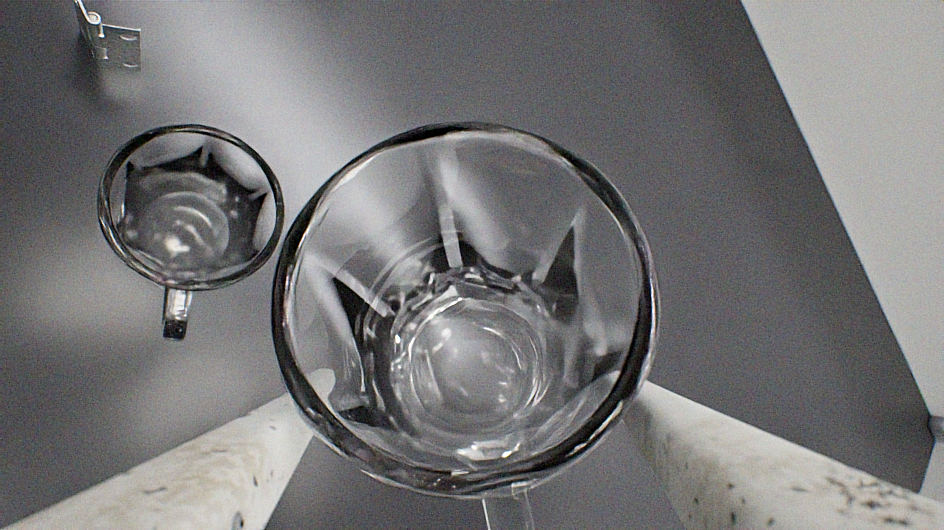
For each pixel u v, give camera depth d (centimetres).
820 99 61.7
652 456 8.3
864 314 71.5
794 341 61.9
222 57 31.0
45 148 26.4
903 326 74.1
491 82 41.1
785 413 59.9
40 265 26.0
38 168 26.2
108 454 27.0
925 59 52.9
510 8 42.6
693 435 7.4
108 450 27.0
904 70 54.7
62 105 26.9
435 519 36.3
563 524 42.2
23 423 25.3
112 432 27.1
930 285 67.8
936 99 54.5
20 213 25.7
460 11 40.0
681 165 52.8
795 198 63.9
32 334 25.7
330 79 34.3
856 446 68.1
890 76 55.8
